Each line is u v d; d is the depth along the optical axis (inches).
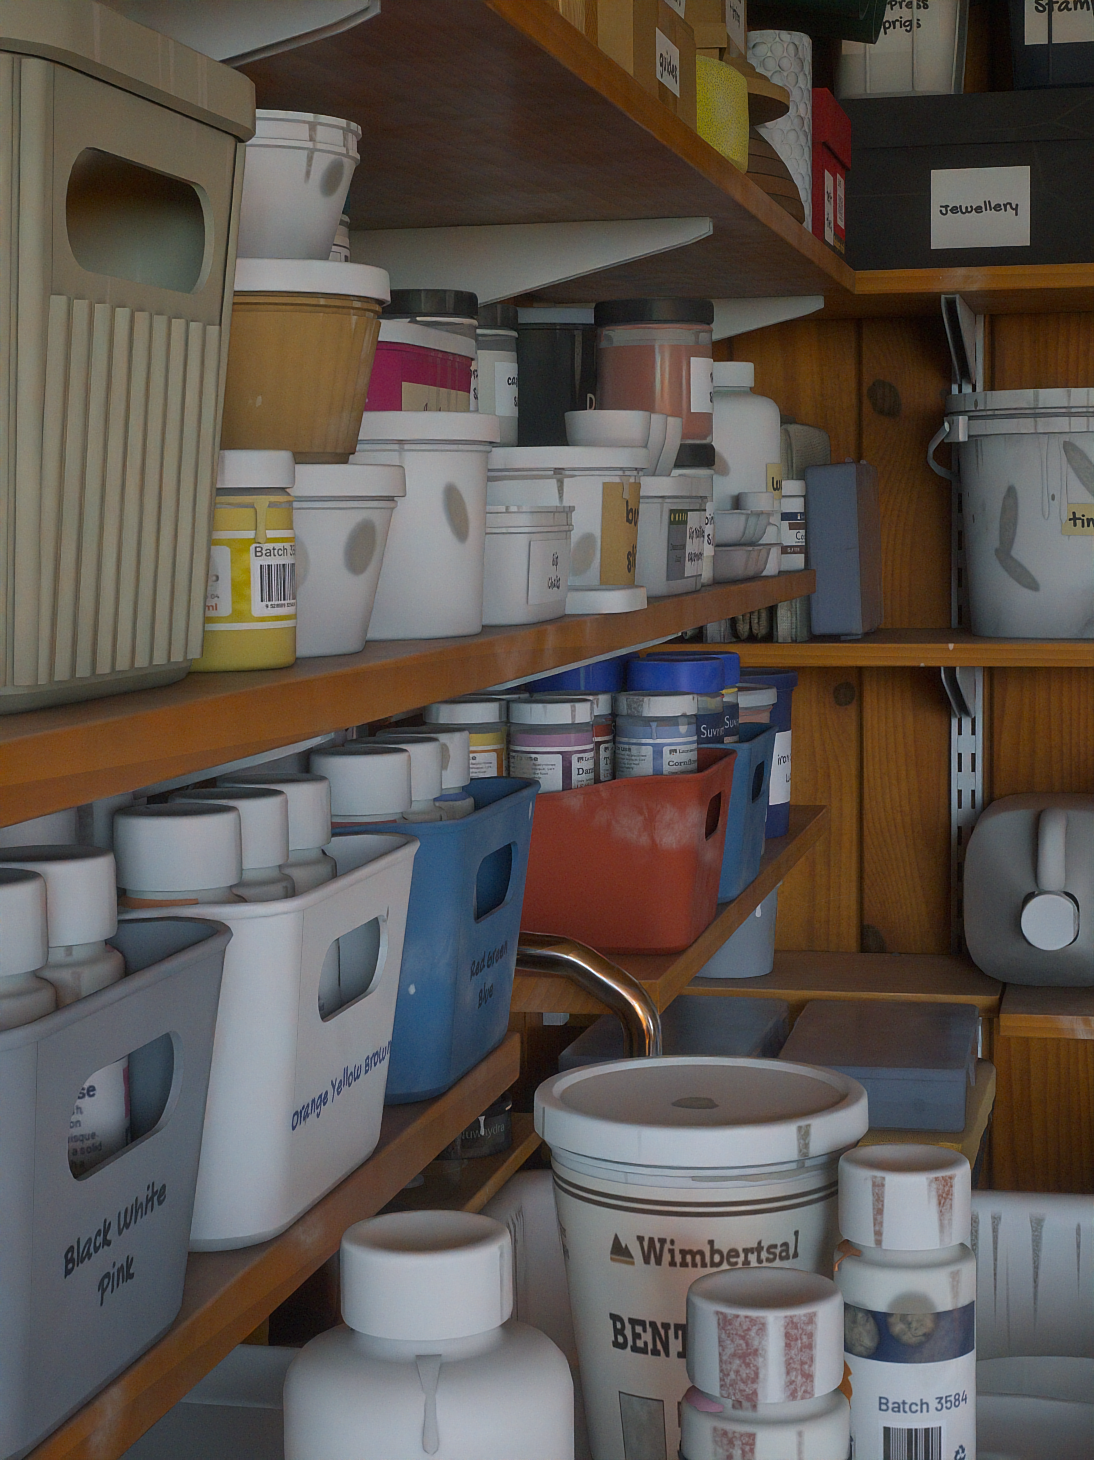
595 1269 26.92
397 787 32.57
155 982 21.80
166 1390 23.41
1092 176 75.15
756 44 66.23
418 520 34.65
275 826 27.78
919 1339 25.13
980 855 79.47
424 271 56.39
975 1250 54.33
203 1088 23.44
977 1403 30.61
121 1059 23.23
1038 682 85.45
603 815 50.55
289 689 26.74
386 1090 32.40
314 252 31.05
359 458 34.25
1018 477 77.19
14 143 21.36
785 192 61.03
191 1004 22.83
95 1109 22.93
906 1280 25.10
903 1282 25.10
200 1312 24.30
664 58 44.90
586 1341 27.36
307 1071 26.65
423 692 31.89
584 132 42.54
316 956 26.46
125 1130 23.34
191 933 24.23
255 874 27.73
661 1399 26.73
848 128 74.25
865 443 86.02
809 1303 21.04
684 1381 26.60
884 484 86.00
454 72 36.59
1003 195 75.76
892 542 86.11
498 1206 54.41
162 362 24.47
